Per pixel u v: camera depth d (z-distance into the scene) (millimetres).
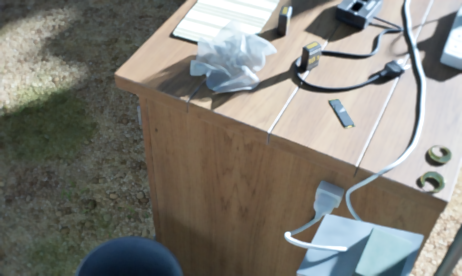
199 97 1147
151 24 2593
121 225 1888
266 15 1324
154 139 1331
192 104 1137
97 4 2691
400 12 1358
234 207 1363
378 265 870
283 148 1100
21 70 2377
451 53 1213
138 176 2023
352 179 1115
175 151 1324
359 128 1102
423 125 1112
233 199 1344
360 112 1131
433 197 1001
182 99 1144
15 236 1846
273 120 1111
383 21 1318
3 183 1987
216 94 1154
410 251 887
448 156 1050
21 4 2690
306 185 1190
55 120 2191
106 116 2210
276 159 1180
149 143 1354
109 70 2384
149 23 2598
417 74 1211
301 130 1095
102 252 1458
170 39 1266
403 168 1039
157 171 1414
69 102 2256
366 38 1286
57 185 1988
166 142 1317
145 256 1508
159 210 1535
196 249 1584
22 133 2144
